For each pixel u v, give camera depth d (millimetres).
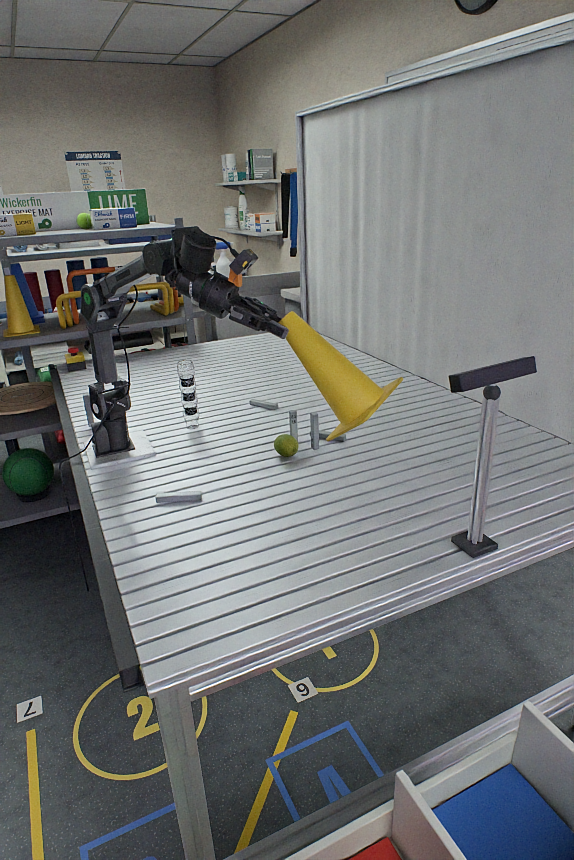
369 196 1971
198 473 1321
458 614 1938
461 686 1660
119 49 4108
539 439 1421
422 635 1854
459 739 1263
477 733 1275
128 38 3827
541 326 1409
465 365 1695
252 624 859
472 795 1031
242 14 3412
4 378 4343
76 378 2045
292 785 1402
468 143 1505
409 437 1462
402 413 1616
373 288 2068
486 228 1509
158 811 1353
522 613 1929
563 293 1331
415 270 1823
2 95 4239
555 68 1228
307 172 2334
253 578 957
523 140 1344
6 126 4318
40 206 2274
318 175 2260
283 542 1053
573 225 1269
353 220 2093
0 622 1984
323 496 1201
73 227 2354
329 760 1461
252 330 3189
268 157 4045
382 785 1173
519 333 1475
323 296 2426
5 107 4273
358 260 2126
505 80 1356
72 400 1826
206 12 3342
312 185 2323
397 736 1517
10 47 3904
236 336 3158
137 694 1677
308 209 2390
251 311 1001
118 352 4689
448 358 1763
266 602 900
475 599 2004
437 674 1704
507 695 1624
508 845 949
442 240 1675
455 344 1717
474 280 1589
